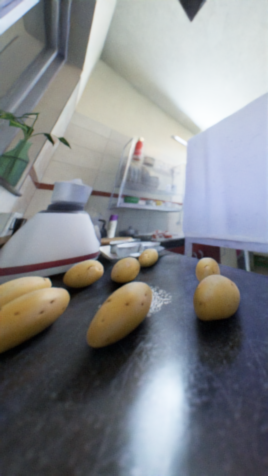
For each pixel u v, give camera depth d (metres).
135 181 1.216
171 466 0.078
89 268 0.301
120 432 0.091
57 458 0.081
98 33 0.877
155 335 0.168
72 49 0.767
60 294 0.192
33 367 0.132
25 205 0.756
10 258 0.302
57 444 0.086
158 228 1.523
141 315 0.175
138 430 0.092
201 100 1.901
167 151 1.937
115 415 0.099
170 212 1.682
